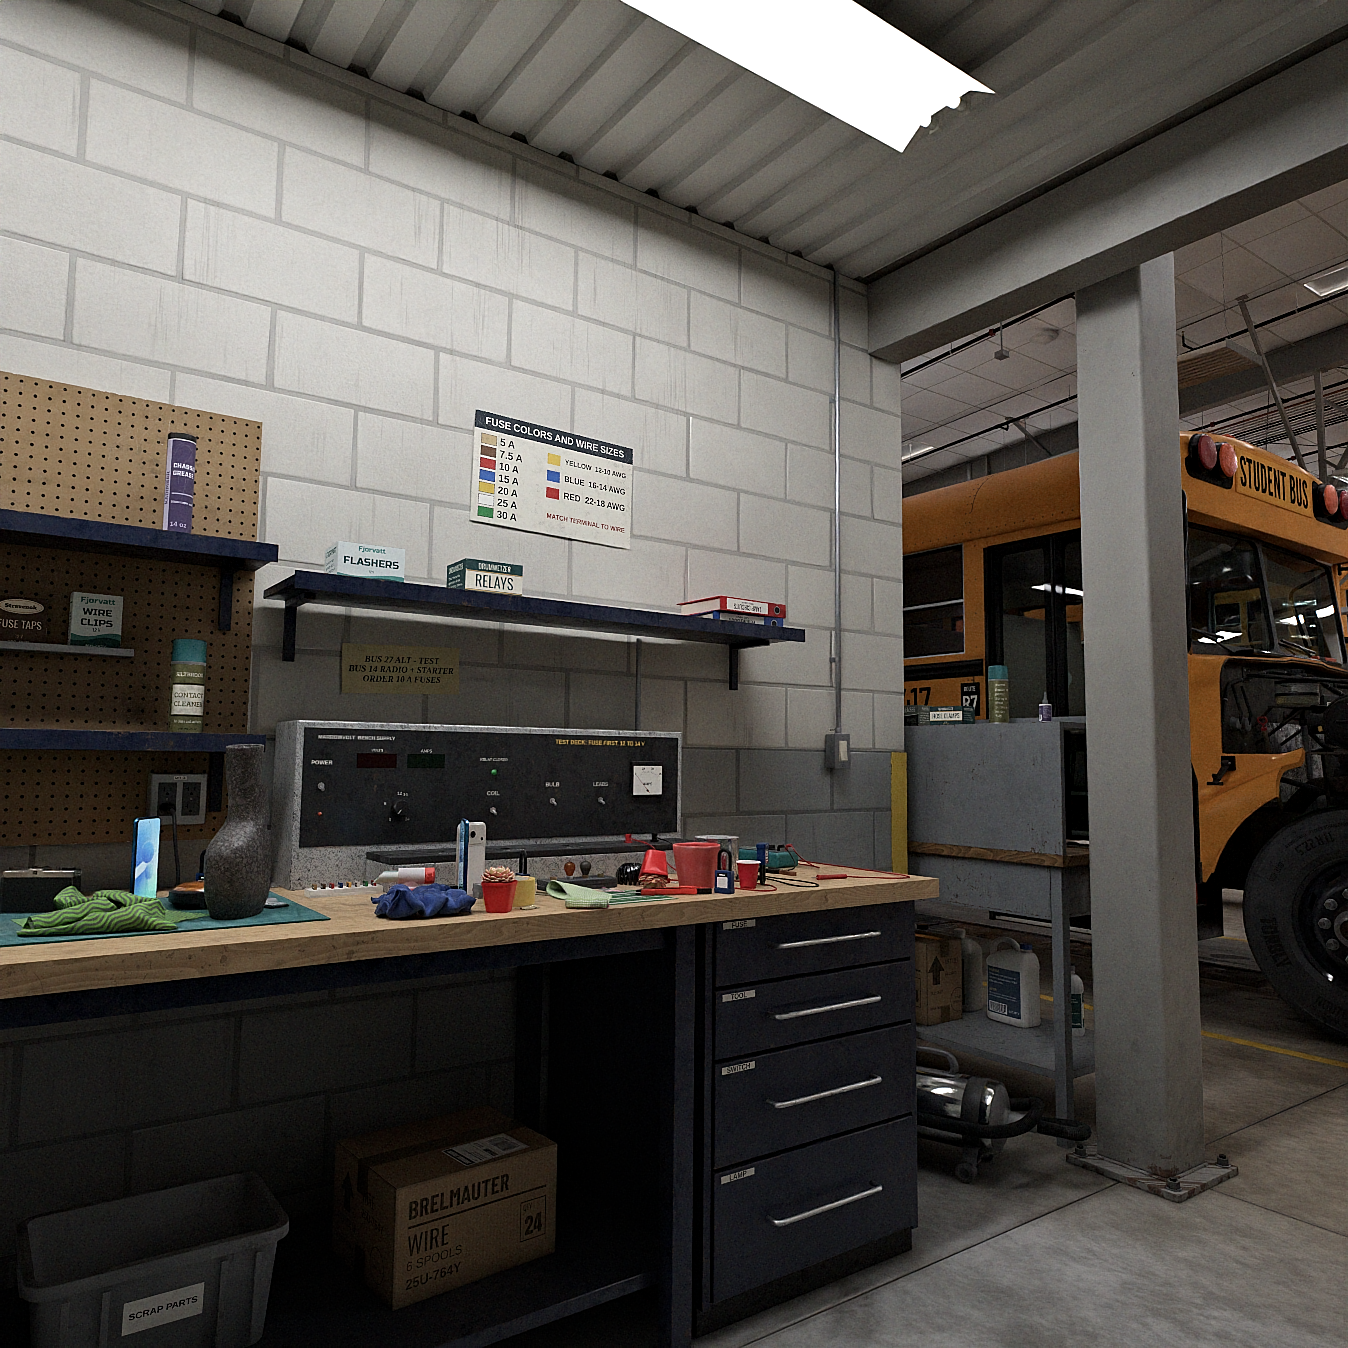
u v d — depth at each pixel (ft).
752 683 10.266
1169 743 9.611
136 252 7.127
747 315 10.557
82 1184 6.564
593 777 8.296
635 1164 7.355
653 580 9.607
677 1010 6.568
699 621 8.723
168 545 6.451
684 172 9.590
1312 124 7.814
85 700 6.697
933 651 21.611
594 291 9.427
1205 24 7.537
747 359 10.515
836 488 11.081
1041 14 7.529
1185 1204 8.793
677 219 10.090
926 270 10.963
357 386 8.016
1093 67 8.016
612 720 9.227
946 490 20.378
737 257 10.533
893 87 8.041
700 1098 6.780
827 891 7.277
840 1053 7.487
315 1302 6.101
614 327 9.543
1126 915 9.564
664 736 8.757
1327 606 21.109
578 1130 8.032
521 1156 6.631
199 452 7.220
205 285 7.391
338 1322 5.888
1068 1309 7.076
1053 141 9.082
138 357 7.092
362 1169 6.450
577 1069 8.102
